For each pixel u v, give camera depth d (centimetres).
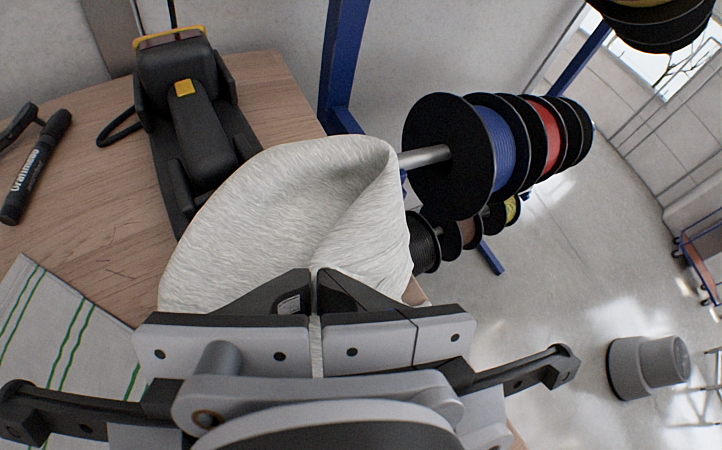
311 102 46.4
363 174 16.8
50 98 14.8
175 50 13.3
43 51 11.1
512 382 6.9
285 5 28.1
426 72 56.4
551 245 161.8
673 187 293.2
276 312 8.5
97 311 9.9
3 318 5.9
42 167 11.1
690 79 224.3
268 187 12.9
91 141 14.6
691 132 247.7
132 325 10.9
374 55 44.9
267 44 31.7
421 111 36.7
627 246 203.7
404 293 18.9
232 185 11.9
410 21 41.8
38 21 8.8
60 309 8.6
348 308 9.7
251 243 13.3
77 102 15.4
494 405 5.8
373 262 15.5
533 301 132.5
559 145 44.3
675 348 95.6
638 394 104.9
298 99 26.2
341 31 26.1
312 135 24.0
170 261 10.7
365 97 53.4
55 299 8.6
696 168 250.6
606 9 22.4
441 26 46.2
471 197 35.1
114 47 17.1
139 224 13.9
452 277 123.8
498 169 35.0
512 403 98.8
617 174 290.1
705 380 153.6
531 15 54.0
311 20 32.4
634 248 207.8
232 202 11.9
